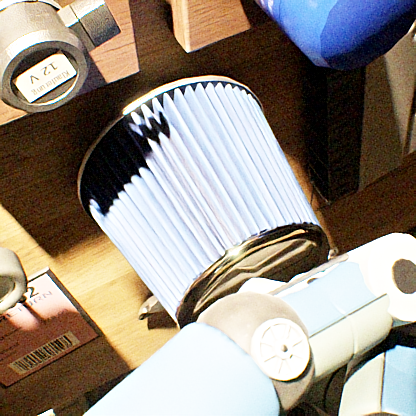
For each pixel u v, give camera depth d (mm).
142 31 411
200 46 402
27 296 562
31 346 629
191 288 380
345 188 616
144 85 447
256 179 399
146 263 410
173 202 391
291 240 389
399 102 546
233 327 182
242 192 392
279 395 180
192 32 390
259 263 393
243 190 390
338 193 617
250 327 181
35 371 671
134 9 395
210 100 428
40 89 307
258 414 169
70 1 333
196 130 408
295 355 180
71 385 746
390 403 194
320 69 512
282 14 327
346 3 301
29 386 698
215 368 172
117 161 422
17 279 464
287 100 539
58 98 316
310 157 610
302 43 324
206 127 411
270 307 187
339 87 487
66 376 723
